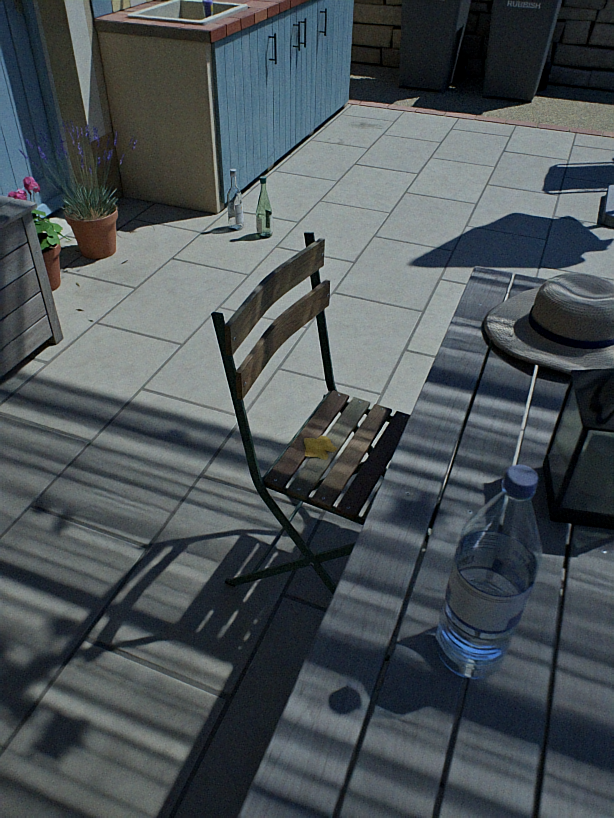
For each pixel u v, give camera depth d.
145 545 1.916
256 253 3.282
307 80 4.251
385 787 0.737
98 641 1.684
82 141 3.433
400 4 5.736
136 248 3.309
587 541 1.001
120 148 3.598
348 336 2.736
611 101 5.311
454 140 4.570
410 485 1.085
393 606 0.913
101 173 3.557
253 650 1.670
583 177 4.080
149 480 2.108
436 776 0.747
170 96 3.312
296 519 1.992
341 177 4.045
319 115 4.592
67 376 2.515
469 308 1.502
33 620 1.726
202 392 2.448
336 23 4.469
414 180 4.020
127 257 3.236
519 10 4.876
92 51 3.270
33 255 2.424
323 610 1.759
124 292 2.986
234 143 3.550
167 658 1.648
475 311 1.493
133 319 2.818
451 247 3.350
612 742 0.777
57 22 3.098
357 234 3.451
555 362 1.297
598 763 0.759
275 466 1.522
